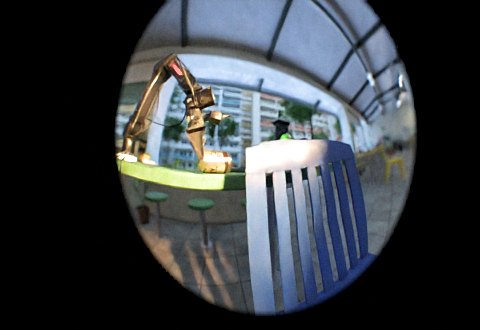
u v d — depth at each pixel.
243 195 1.439
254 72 2.495
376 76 2.726
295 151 0.272
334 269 0.325
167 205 0.895
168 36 1.254
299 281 0.333
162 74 0.269
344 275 0.099
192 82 0.276
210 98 0.295
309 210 1.499
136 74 0.946
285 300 0.080
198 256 0.484
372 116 6.383
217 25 1.611
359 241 0.150
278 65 2.585
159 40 1.173
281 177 0.227
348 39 1.726
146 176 0.130
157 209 0.537
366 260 0.099
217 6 1.268
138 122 0.198
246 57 2.198
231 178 0.228
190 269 0.321
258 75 2.603
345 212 0.209
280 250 0.151
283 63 2.753
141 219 0.429
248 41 2.116
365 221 0.173
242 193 1.441
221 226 1.107
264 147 0.236
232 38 1.964
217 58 1.927
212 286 0.262
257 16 1.664
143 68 1.063
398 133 4.342
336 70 3.009
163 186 0.944
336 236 0.176
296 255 0.594
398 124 4.329
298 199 0.219
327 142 0.304
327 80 3.362
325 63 2.801
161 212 0.808
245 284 0.336
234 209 1.324
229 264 0.500
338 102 3.760
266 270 0.118
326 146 0.298
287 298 0.083
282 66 2.647
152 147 1.072
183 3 0.827
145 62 1.096
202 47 1.777
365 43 1.820
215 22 1.541
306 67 2.914
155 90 0.256
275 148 0.249
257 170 0.200
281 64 2.772
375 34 1.337
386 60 1.880
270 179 0.266
